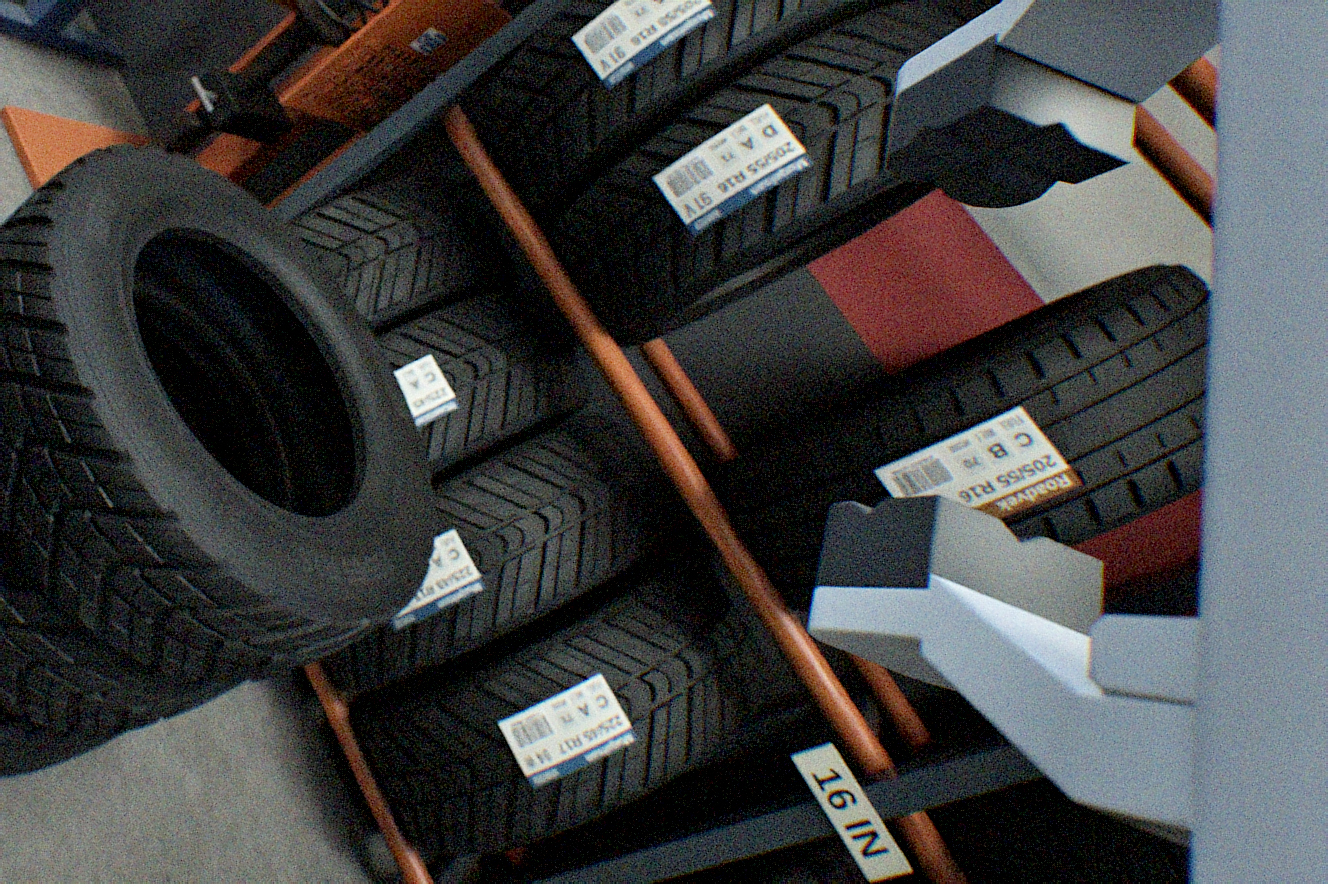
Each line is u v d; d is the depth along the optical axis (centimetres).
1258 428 6.1
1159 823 6.5
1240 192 6.8
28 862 120.6
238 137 220.1
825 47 117.1
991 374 105.2
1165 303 105.2
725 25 121.4
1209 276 142.0
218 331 142.1
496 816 132.4
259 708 165.1
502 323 154.3
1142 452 99.1
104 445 84.8
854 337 166.5
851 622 9.8
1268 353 6.2
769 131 116.5
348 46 166.4
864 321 165.8
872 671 146.4
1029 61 11.1
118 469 84.6
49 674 99.2
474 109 206.5
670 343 183.1
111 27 266.3
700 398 162.5
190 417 154.5
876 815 115.5
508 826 132.3
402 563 105.7
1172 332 103.2
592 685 130.4
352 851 161.9
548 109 135.0
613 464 149.0
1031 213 153.7
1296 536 5.6
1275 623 5.6
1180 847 95.0
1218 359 6.5
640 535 142.8
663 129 125.0
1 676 100.8
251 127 202.6
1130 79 11.0
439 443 143.3
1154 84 11.0
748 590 128.0
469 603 136.6
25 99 221.7
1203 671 5.9
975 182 12.1
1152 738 6.7
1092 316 105.1
